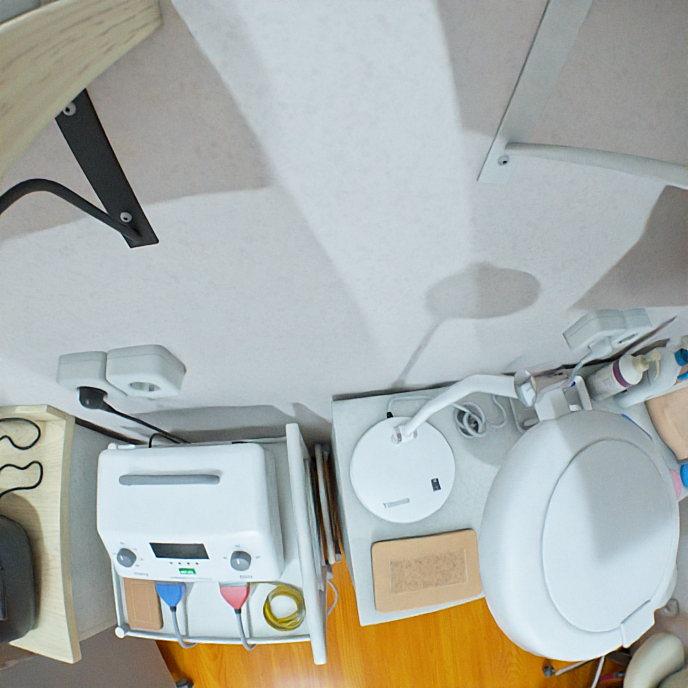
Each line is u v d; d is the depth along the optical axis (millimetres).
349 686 910
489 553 124
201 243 212
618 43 94
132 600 453
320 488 855
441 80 129
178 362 372
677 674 511
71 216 159
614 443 135
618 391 541
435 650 994
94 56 51
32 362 311
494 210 219
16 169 114
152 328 299
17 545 332
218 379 445
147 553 420
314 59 115
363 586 435
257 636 469
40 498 423
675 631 721
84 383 309
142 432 691
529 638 101
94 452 583
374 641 1007
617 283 336
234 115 134
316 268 260
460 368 544
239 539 434
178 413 575
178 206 178
